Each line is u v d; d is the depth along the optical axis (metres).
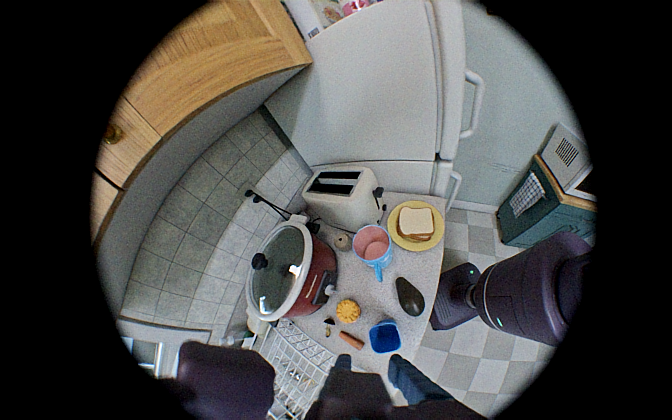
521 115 0.257
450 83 0.141
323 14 0.109
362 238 0.365
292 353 0.289
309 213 0.629
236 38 0.062
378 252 0.392
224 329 0.306
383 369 0.200
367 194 0.325
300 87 0.262
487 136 0.496
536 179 0.329
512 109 0.275
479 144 0.571
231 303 0.352
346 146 0.412
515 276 0.164
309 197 0.387
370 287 0.348
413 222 0.374
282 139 0.485
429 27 0.071
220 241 0.331
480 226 0.939
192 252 0.249
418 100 0.205
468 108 0.445
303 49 0.152
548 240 0.100
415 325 0.242
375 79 0.200
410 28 0.085
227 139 0.298
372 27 0.103
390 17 0.077
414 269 0.326
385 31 0.104
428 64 0.131
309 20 0.115
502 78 0.200
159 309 0.126
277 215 0.529
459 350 0.503
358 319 0.305
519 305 0.119
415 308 0.222
